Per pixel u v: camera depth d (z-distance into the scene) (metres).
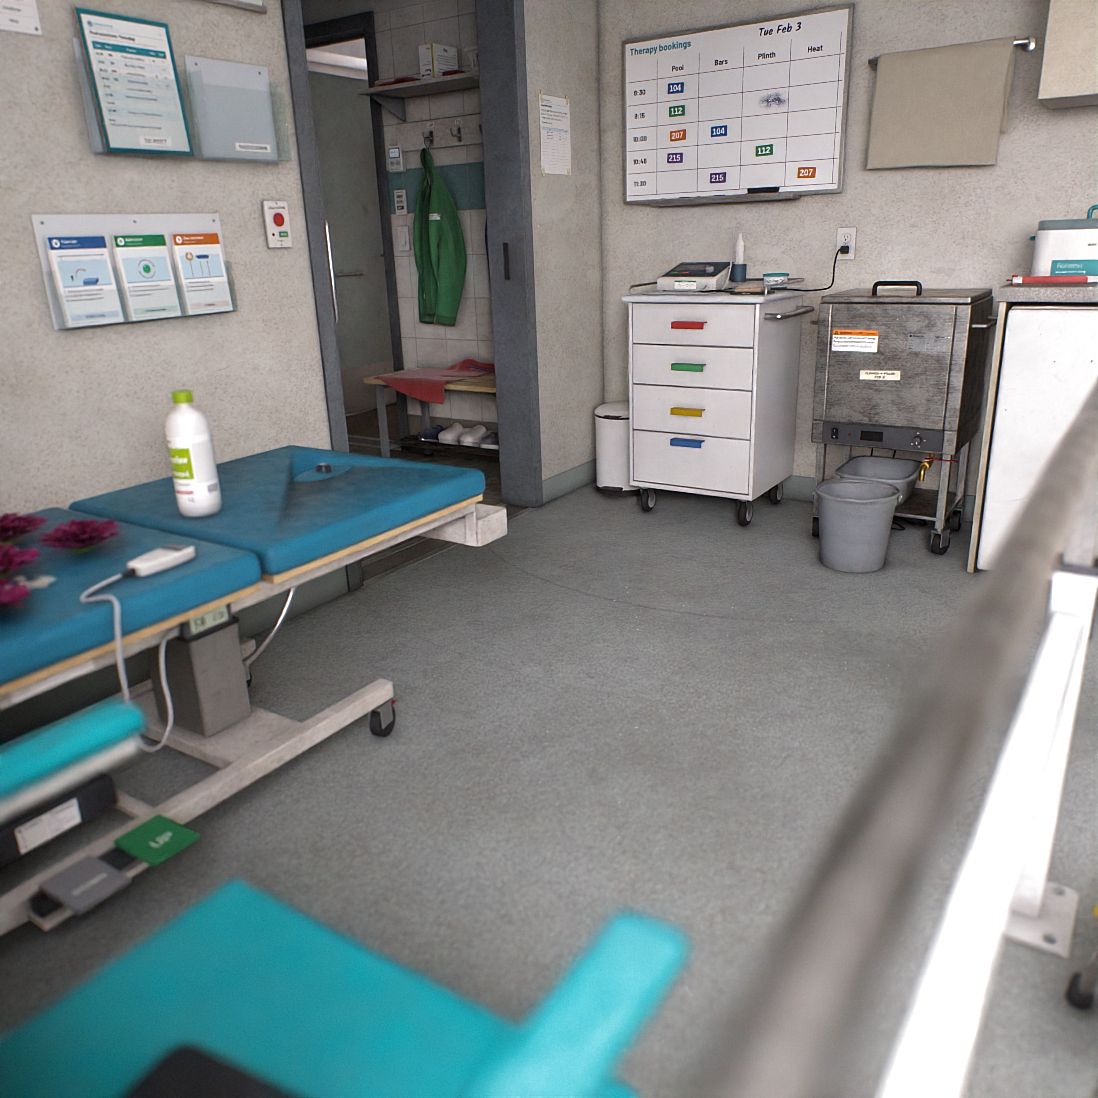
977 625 0.518
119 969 0.774
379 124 4.491
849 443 3.182
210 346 2.466
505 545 3.435
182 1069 0.674
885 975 0.298
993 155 3.042
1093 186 2.991
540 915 1.564
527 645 2.592
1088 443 0.928
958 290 3.105
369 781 1.971
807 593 2.880
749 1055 0.256
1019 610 0.549
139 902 1.633
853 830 0.350
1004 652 0.500
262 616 2.751
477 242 4.387
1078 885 1.585
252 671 2.500
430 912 1.581
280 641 2.682
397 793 1.924
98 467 2.255
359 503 1.917
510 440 3.848
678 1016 1.353
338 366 2.840
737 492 3.464
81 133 2.099
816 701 2.228
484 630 2.702
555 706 2.252
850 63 3.274
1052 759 1.412
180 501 1.854
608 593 2.942
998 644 0.502
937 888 1.591
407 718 2.223
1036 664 1.183
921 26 3.128
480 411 4.675
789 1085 0.249
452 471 2.149
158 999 0.741
